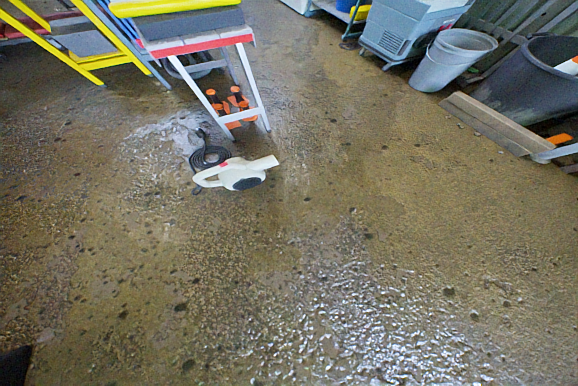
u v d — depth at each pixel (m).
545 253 0.569
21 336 0.452
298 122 0.836
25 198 0.630
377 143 0.782
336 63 1.086
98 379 0.417
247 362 0.436
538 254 0.567
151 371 0.424
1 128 0.787
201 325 0.467
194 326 0.466
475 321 0.481
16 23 0.634
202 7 0.369
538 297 0.512
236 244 0.568
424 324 0.477
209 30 0.393
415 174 0.706
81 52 0.804
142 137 0.776
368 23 0.938
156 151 0.741
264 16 1.395
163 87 0.945
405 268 0.542
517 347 0.459
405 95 0.948
